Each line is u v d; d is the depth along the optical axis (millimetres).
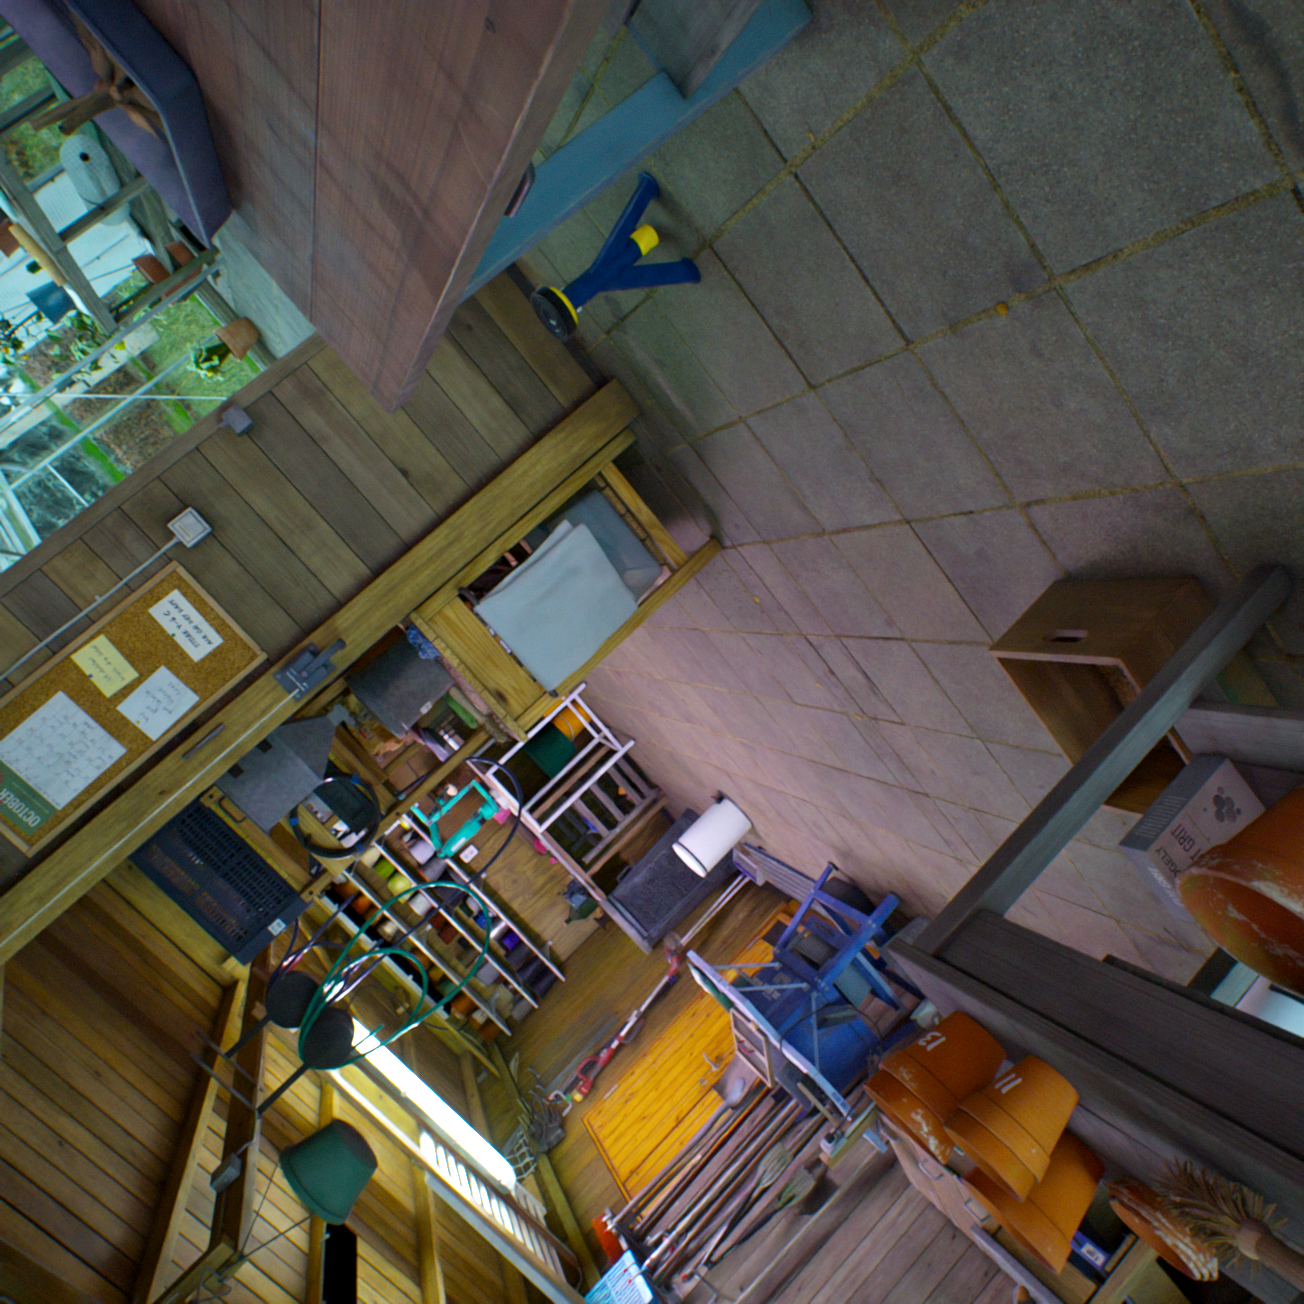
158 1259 3224
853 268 1707
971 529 2002
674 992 6805
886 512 2207
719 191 1836
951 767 2981
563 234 2425
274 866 3439
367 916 7450
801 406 2160
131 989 4571
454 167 635
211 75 875
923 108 1363
